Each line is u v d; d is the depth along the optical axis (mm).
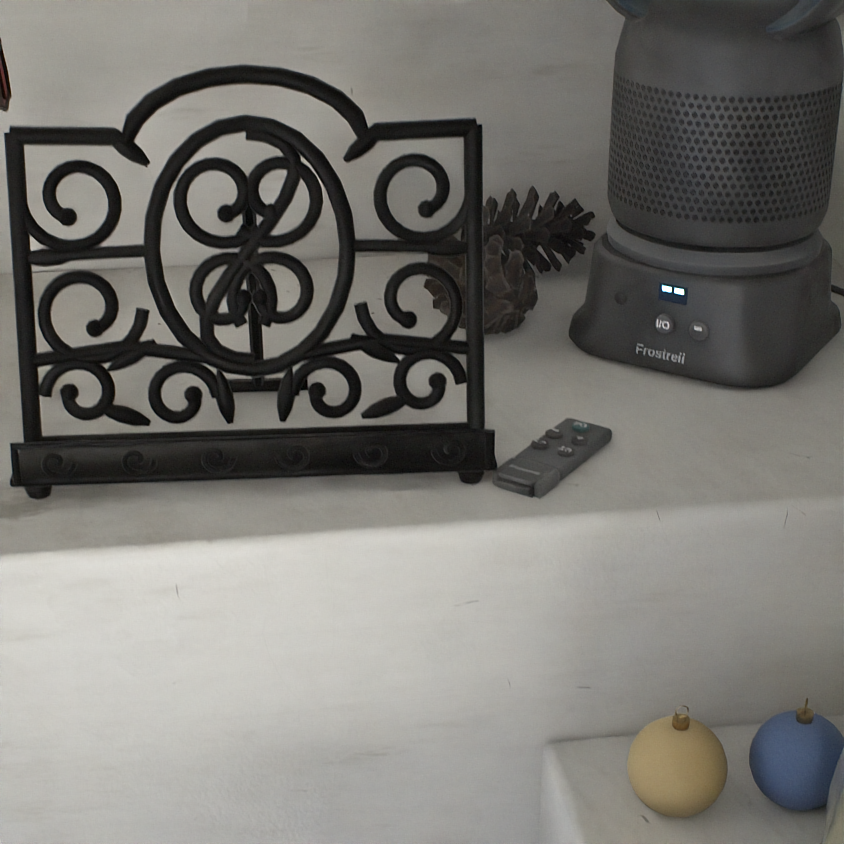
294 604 974
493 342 1235
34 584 941
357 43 1339
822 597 1033
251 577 962
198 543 952
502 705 1030
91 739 992
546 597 1000
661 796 947
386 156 1384
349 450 1023
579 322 1213
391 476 1030
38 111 1322
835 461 1052
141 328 1025
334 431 1048
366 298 1319
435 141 1385
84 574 943
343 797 1041
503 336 1246
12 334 1244
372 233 1411
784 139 1102
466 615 997
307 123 1361
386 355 1040
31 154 1336
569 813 981
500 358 1206
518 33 1357
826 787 951
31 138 995
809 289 1169
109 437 1037
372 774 1036
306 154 1012
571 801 988
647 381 1169
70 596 948
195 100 1338
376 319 1277
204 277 1022
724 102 1088
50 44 1301
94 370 1027
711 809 981
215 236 1019
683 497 1006
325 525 971
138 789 1013
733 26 1080
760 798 990
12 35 1293
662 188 1130
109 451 1020
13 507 988
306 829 1047
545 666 1022
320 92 1004
